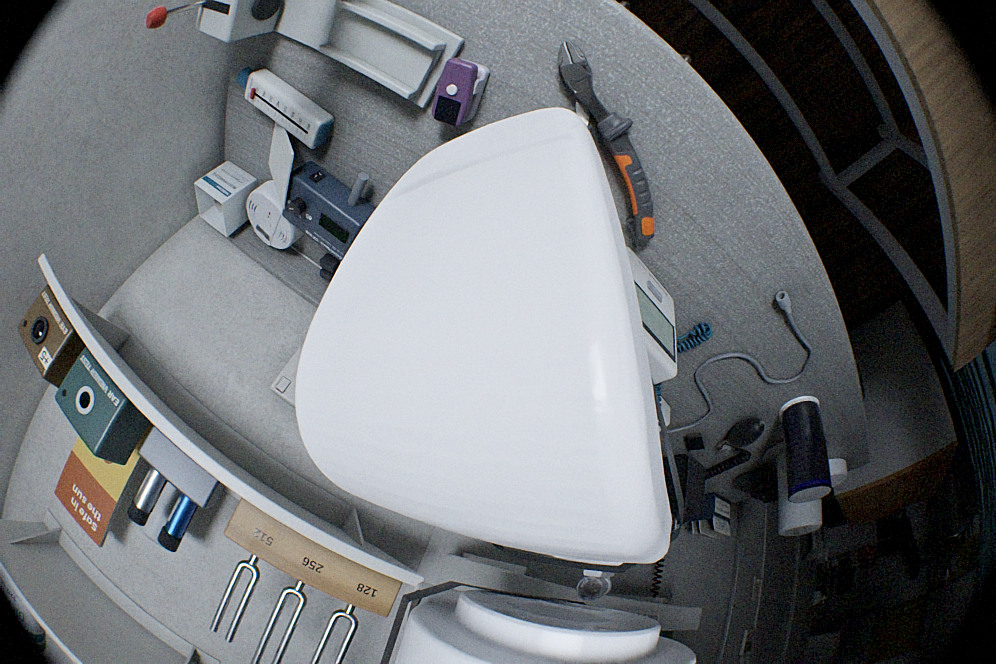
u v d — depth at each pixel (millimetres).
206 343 382
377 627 342
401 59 225
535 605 92
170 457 180
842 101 477
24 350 114
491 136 52
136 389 169
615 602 318
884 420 689
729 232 267
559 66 206
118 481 195
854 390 313
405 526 439
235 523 194
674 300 350
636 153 251
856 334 979
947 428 358
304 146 344
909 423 559
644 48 180
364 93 276
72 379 134
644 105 217
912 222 537
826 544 1610
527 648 54
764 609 875
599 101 219
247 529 197
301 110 277
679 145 230
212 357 381
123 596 146
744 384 399
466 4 189
